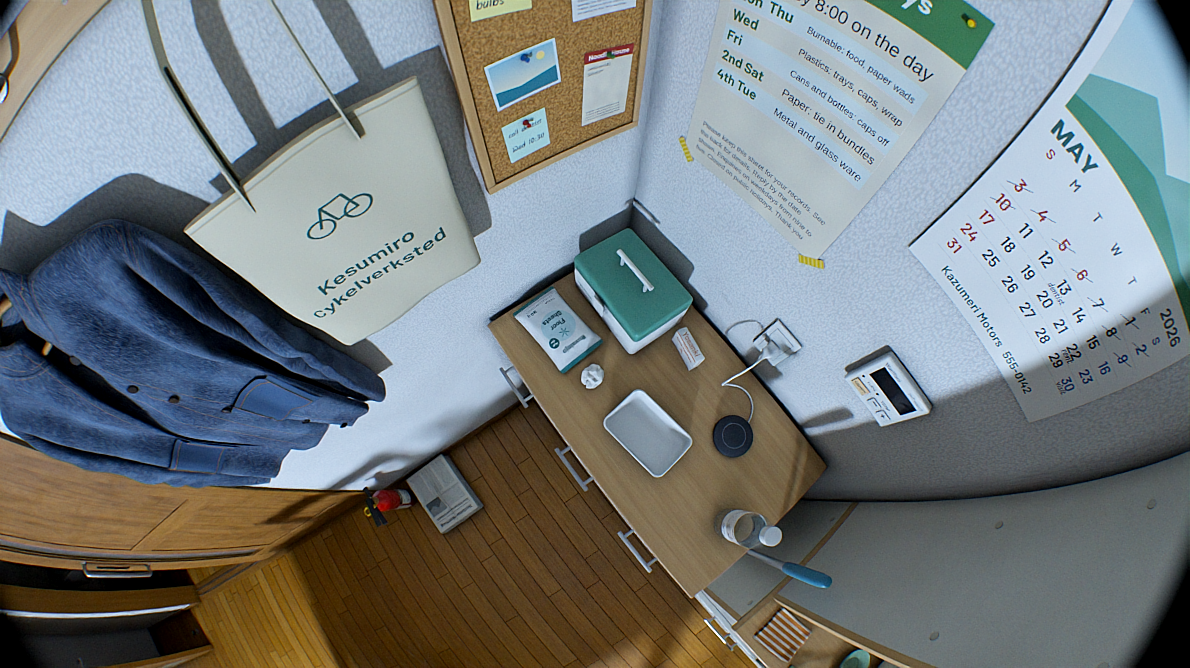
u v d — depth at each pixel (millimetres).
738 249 636
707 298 821
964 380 330
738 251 639
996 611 157
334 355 541
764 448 728
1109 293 111
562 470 1505
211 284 272
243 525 843
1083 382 156
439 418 1170
